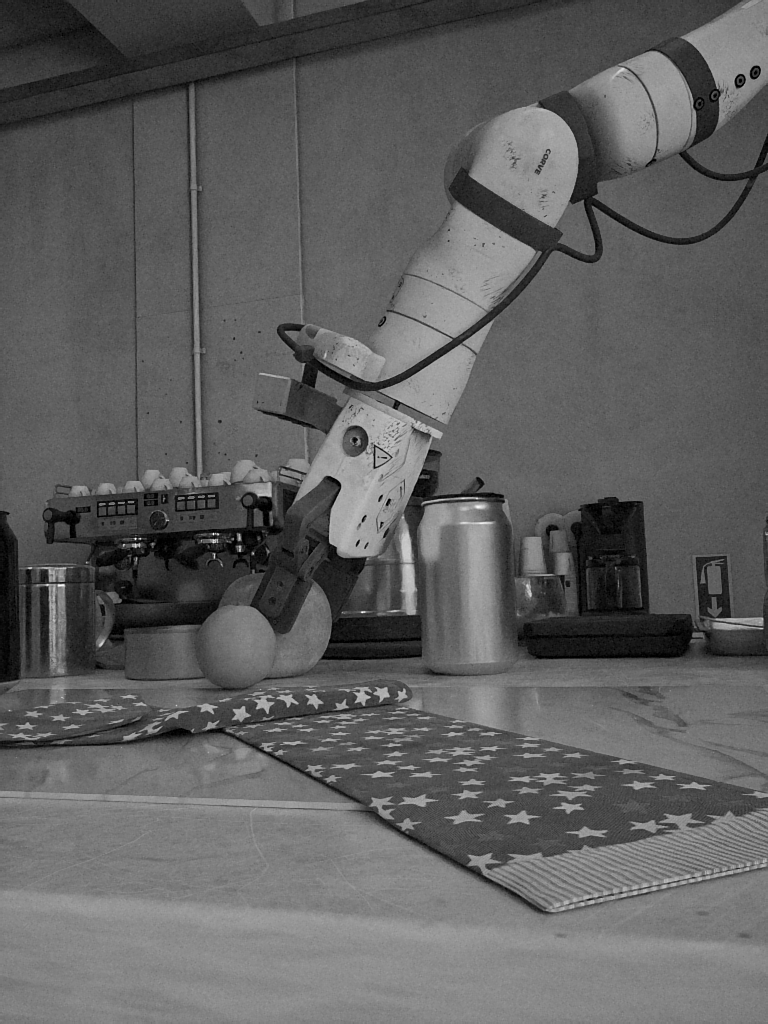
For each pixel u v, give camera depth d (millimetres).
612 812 211
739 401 2545
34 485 3242
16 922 178
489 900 165
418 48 2911
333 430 590
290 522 557
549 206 571
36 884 185
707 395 2572
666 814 208
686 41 594
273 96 3042
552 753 285
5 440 3293
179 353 3083
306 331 609
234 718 367
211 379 3039
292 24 2829
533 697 452
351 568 681
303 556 577
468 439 2773
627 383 2641
